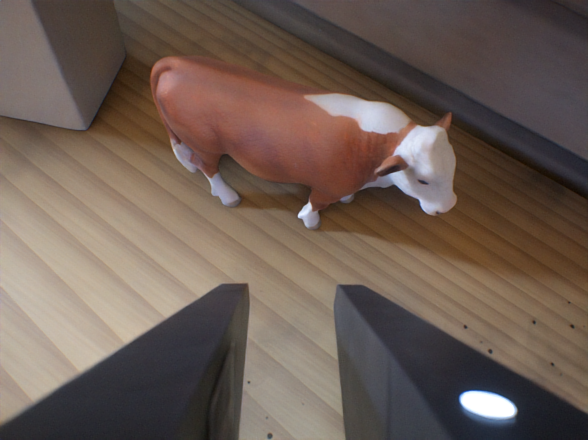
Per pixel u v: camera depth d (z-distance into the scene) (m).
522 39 0.219
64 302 0.174
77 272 0.181
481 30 0.227
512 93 0.239
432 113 0.269
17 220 0.189
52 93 0.196
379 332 0.061
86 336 0.169
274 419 0.164
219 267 0.193
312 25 0.289
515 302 0.208
